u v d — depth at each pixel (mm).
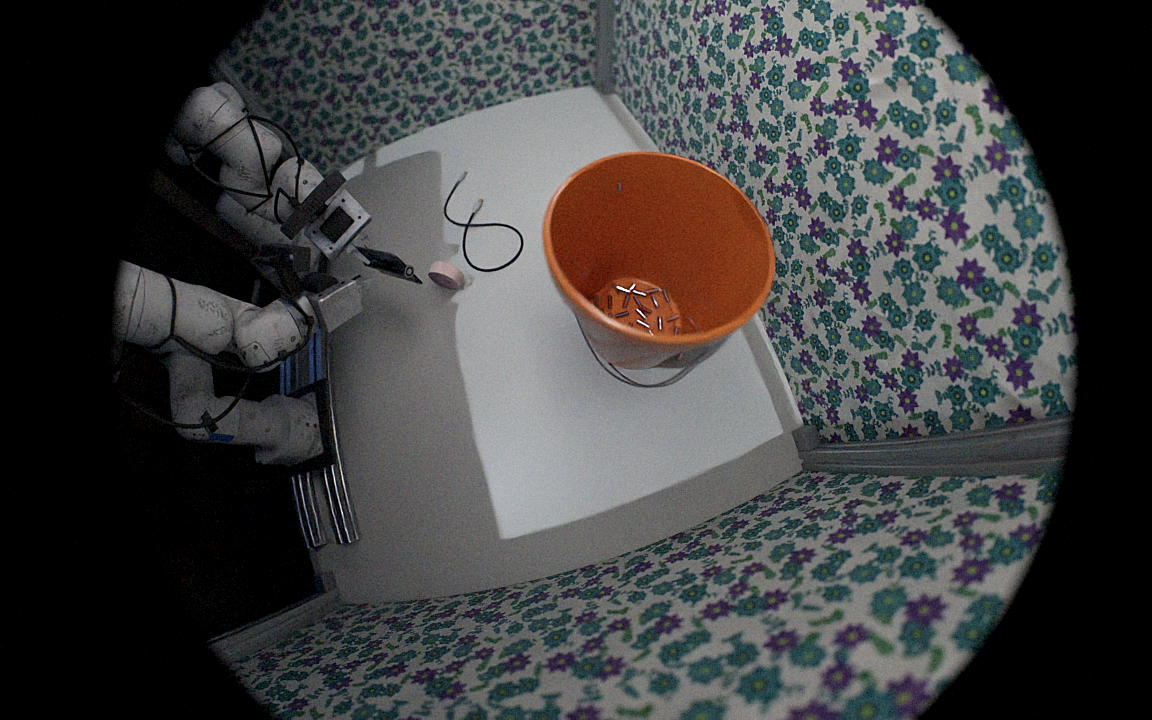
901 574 141
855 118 225
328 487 443
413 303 585
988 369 165
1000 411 153
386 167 710
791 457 506
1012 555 67
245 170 242
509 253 615
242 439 304
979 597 68
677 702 133
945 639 65
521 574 452
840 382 406
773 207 432
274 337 275
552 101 776
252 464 1041
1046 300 90
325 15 297
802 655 129
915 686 53
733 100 395
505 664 222
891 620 109
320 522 450
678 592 290
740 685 128
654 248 507
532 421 525
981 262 151
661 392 540
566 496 491
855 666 94
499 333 568
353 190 690
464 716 143
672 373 549
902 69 138
